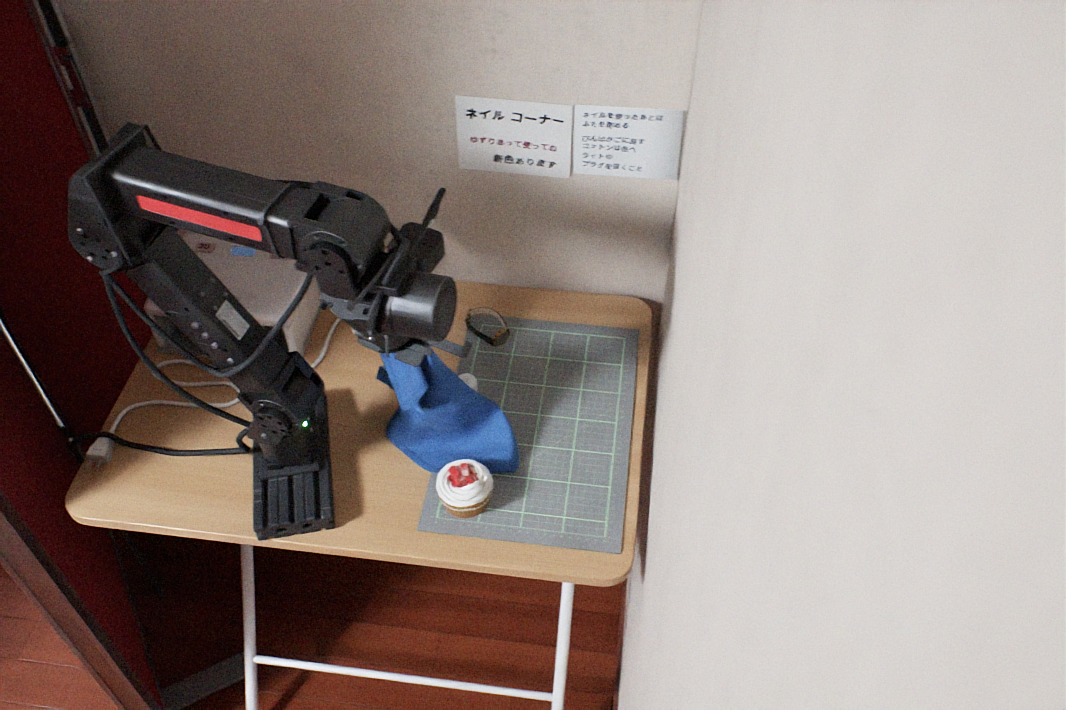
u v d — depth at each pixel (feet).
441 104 3.995
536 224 4.408
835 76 0.874
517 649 5.830
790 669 0.813
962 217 0.496
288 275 4.270
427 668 5.751
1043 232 0.396
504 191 4.291
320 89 4.020
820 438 0.785
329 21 3.779
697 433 1.964
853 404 0.686
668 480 2.790
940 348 0.510
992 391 0.433
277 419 3.456
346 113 4.092
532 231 4.443
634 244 4.419
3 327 5.504
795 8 1.169
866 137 0.728
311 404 3.550
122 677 4.689
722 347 1.636
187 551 6.282
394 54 3.850
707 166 2.456
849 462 0.681
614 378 4.234
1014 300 0.418
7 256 4.728
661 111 3.869
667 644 2.208
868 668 0.584
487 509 3.782
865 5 0.777
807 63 1.038
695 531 1.796
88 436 3.965
